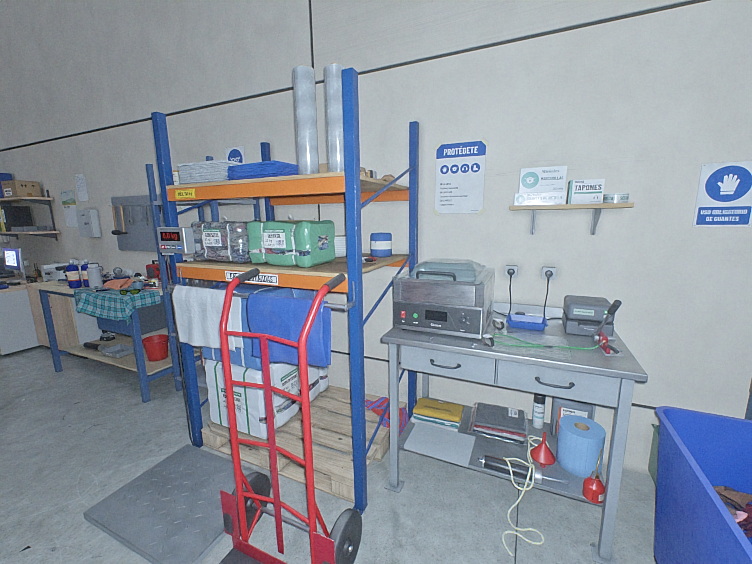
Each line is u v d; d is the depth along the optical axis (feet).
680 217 5.403
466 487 5.984
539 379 4.598
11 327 12.193
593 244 5.963
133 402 8.942
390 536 5.080
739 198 5.074
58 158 12.634
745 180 5.014
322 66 7.540
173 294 6.020
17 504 5.746
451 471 6.365
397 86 6.922
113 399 9.106
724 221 5.188
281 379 6.798
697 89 5.066
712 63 4.951
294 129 8.124
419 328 5.511
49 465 6.660
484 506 5.586
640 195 5.568
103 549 4.936
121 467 6.580
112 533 5.057
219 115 9.024
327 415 7.429
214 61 8.783
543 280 6.401
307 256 5.429
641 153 5.470
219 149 9.230
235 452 4.551
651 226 5.578
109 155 11.311
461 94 6.442
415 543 4.966
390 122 7.112
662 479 3.986
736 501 3.712
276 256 5.666
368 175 5.845
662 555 3.976
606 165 5.690
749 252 5.134
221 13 8.432
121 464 6.661
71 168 12.387
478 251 6.811
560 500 5.684
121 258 12.043
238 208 9.310
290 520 4.861
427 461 6.635
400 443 5.997
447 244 7.051
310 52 7.615
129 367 9.439
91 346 10.734
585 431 5.216
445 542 4.975
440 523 5.285
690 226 5.371
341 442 6.521
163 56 9.507
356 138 4.497
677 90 5.160
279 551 4.651
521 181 5.735
